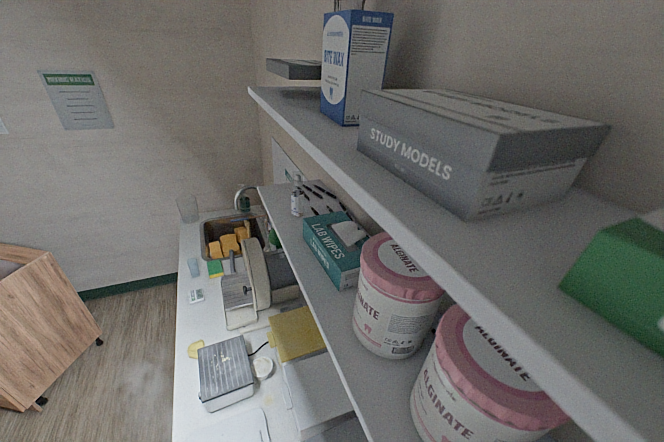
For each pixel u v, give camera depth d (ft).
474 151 0.699
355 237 2.098
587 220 0.822
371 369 1.500
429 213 0.809
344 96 1.487
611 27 0.872
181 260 4.656
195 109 6.078
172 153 6.377
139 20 5.010
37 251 5.039
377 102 1.031
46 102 5.135
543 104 1.081
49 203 6.009
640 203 0.880
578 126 0.743
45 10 4.542
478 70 1.305
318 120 1.676
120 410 5.391
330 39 1.544
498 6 1.173
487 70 1.264
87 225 6.529
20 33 4.575
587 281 0.525
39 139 5.379
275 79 4.660
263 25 4.776
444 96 1.075
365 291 1.429
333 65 1.556
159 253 7.586
